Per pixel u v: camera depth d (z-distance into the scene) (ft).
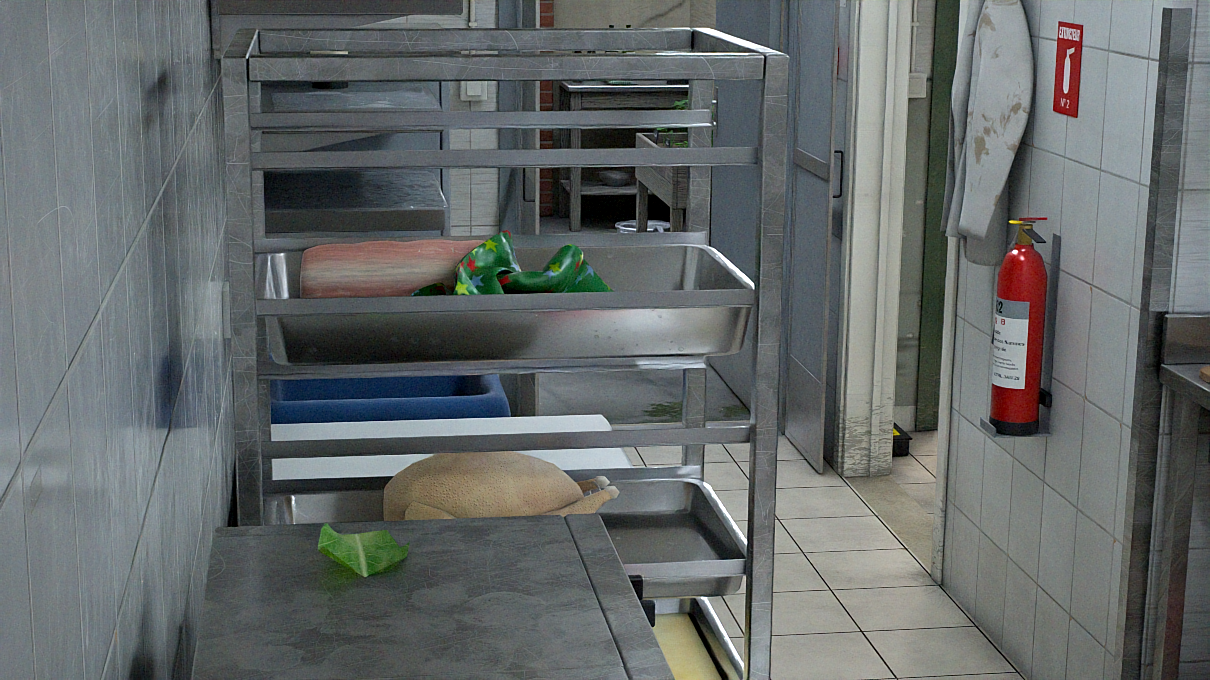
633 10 35.743
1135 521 12.899
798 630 15.873
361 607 5.156
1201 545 13.019
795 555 17.685
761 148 6.251
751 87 21.997
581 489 7.215
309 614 5.102
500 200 20.537
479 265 6.713
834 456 20.283
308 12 9.599
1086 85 13.512
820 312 19.943
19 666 3.346
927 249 21.360
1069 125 13.835
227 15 9.908
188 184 7.950
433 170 13.179
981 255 15.032
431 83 13.042
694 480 7.676
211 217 9.565
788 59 6.182
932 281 21.455
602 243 7.464
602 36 7.287
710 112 7.417
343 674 4.712
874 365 19.829
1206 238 12.516
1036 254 14.016
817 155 19.909
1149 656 13.155
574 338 6.462
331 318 6.313
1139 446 12.777
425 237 7.358
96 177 4.680
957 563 16.539
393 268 6.874
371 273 6.856
